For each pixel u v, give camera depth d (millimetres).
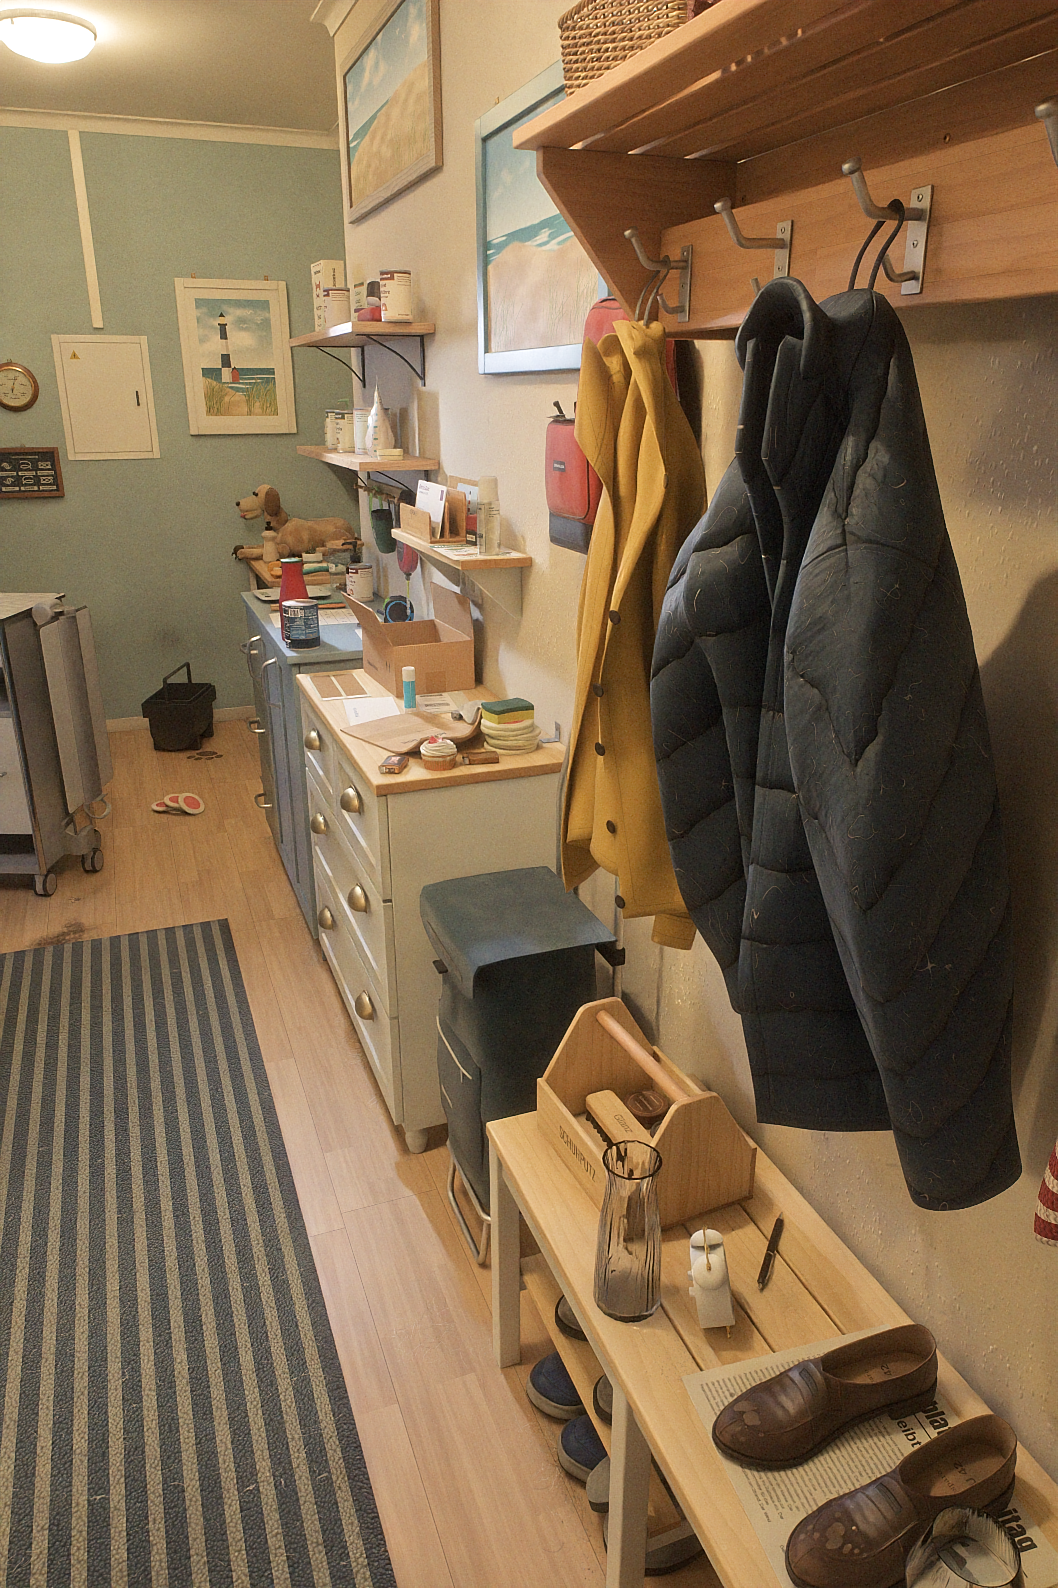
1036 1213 788
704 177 1272
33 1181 2120
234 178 4424
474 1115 1786
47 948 3015
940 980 861
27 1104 2351
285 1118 2314
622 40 1050
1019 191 784
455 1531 1469
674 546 1285
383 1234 1993
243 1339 1765
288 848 3290
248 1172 2146
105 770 3489
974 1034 901
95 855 3481
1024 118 890
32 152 4152
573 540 1734
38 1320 1800
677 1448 1097
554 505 1557
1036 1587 964
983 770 855
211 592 4931
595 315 1484
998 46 850
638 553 1252
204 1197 2079
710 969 1647
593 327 1485
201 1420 1624
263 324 4631
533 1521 1482
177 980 2851
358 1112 2333
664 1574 1415
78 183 4223
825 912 1023
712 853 1187
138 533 4738
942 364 1038
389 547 3077
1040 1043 1031
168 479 4710
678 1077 1563
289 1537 1457
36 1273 1897
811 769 845
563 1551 1443
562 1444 1546
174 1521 1477
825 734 825
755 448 904
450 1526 1476
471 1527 1474
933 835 816
